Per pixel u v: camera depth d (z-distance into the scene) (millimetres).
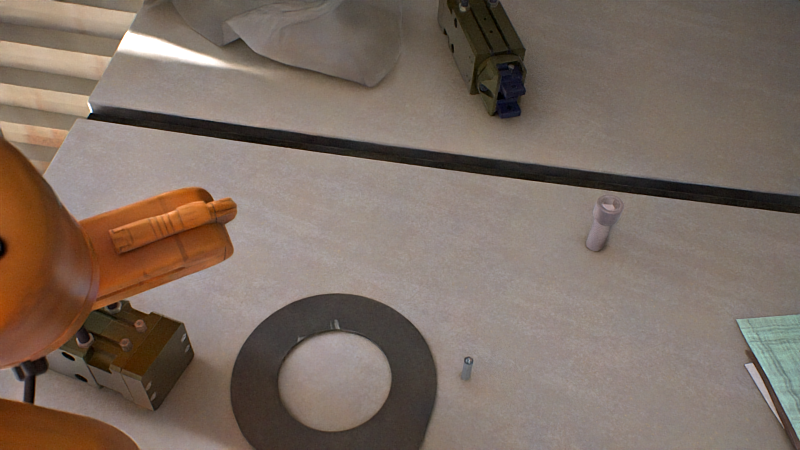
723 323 525
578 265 549
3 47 1155
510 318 520
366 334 506
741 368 505
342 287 531
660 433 475
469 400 483
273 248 549
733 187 600
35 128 1283
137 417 469
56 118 1279
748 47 700
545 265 548
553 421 477
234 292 525
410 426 469
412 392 482
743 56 693
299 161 601
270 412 471
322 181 589
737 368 505
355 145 623
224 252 409
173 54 670
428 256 549
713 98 660
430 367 493
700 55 693
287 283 531
